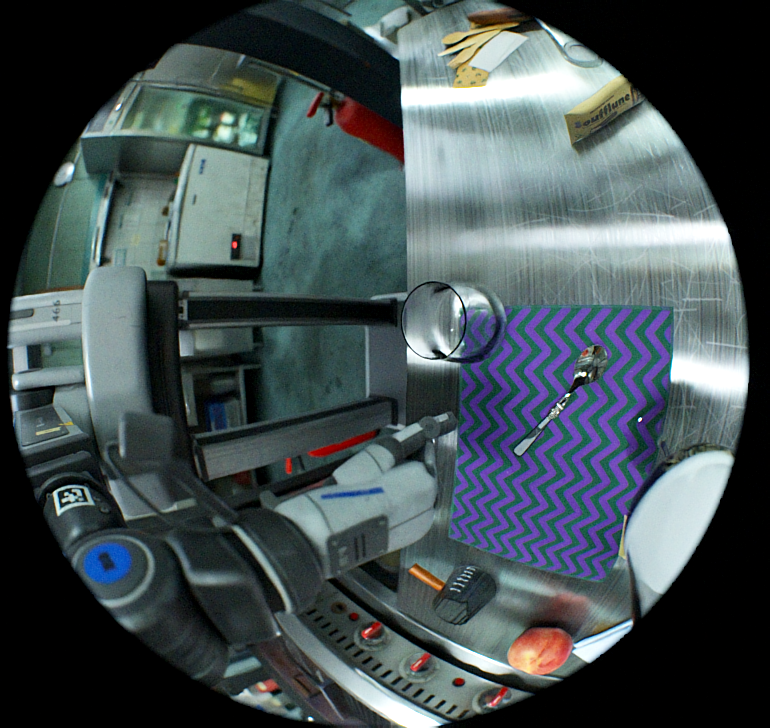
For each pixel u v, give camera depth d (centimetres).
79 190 127.8
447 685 26.5
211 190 185.7
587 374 22.6
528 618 25.4
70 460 10.6
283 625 41.4
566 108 18.5
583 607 19.8
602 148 17.4
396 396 99.9
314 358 181.8
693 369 14.4
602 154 17.7
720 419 11.5
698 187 10.2
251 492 99.9
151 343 42.5
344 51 38.4
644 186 15.4
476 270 30.8
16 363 20.3
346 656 35.7
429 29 26.7
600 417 21.8
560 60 15.8
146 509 25.3
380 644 39.5
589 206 20.4
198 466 53.5
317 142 167.8
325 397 176.7
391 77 49.3
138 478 24.3
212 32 22.0
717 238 10.2
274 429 70.6
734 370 10.3
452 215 31.9
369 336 106.9
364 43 41.1
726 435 10.6
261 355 244.8
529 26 15.5
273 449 67.6
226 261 207.9
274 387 230.0
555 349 25.0
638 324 18.5
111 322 22.1
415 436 19.2
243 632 7.8
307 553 11.2
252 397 272.3
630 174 16.1
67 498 7.4
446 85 28.3
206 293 53.4
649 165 14.1
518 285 27.5
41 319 20.9
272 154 222.1
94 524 7.0
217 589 7.4
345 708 35.9
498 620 28.9
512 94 22.5
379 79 49.3
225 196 196.1
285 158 202.3
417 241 36.1
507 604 28.2
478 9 18.9
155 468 26.2
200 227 186.1
